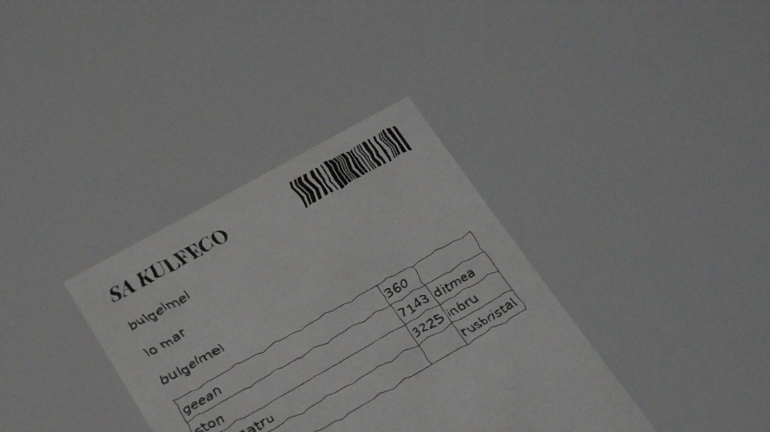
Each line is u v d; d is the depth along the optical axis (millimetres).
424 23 541
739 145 524
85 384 487
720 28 542
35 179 515
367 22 541
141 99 527
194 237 507
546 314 498
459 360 492
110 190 514
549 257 507
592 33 541
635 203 515
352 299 499
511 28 541
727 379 491
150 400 485
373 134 523
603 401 487
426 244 507
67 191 513
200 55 535
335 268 503
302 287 501
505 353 493
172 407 484
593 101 530
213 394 486
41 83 529
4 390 486
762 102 531
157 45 536
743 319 499
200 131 523
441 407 485
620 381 491
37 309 497
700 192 517
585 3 545
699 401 488
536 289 502
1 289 499
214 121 525
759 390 490
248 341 493
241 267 503
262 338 493
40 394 486
